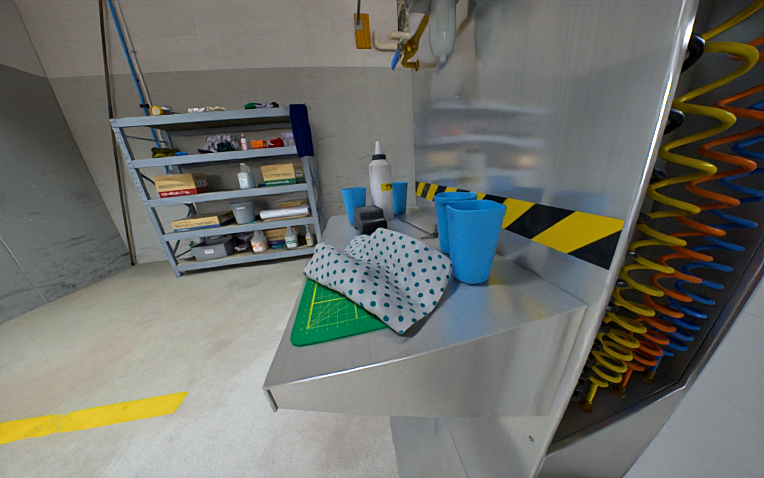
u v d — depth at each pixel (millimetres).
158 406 890
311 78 2525
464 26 324
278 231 2637
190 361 1137
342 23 2410
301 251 2465
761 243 254
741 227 253
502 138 283
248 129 2435
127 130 2251
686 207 192
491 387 201
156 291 1946
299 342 173
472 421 481
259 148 2074
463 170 398
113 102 2142
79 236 2120
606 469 393
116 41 1993
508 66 251
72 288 2003
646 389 345
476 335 171
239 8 2151
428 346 165
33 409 864
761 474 133
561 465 307
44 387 974
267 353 1186
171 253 2152
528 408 235
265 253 2390
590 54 163
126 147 1778
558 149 205
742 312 140
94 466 674
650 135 135
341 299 232
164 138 2253
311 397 152
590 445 309
